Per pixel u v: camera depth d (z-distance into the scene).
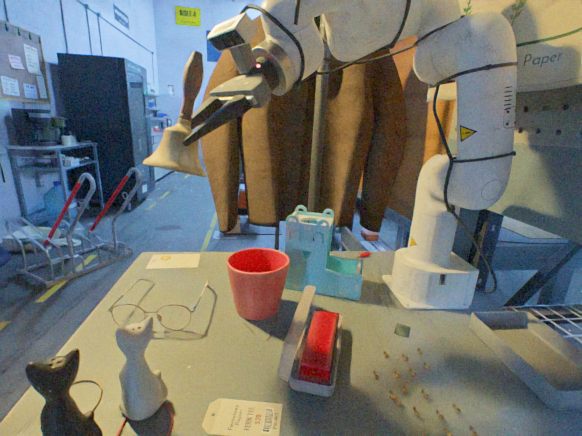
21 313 1.865
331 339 0.436
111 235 3.168
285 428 0.338
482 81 0.399
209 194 5.170
